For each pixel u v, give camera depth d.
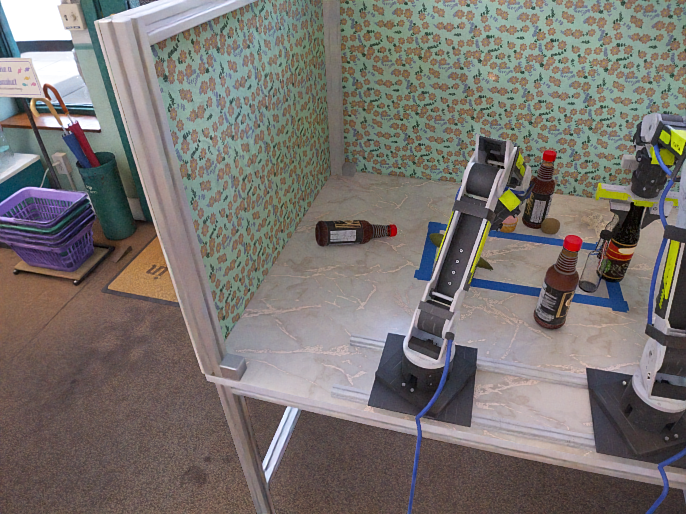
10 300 2.288
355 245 1.312
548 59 1.279
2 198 2.455
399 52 1.381
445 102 1.430
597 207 1.431
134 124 0.647
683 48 1.168
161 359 1.964
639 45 1.194
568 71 1.282
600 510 1.412
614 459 0.790
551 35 1.242
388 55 1.395
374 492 1.495
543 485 1.487
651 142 0.872
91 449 1.636
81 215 2.324
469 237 0.870
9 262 2.542
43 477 1.551
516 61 1.306
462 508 1.442
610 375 0.900
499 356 0.984
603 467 0.827
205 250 0.909
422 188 1.552
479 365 0.949
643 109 1.282
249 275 1.119
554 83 1.311
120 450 1.632
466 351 0.964
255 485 1.251
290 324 1.078
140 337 2.068
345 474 1.546
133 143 0.668
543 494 1.464
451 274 0.873
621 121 1.318
